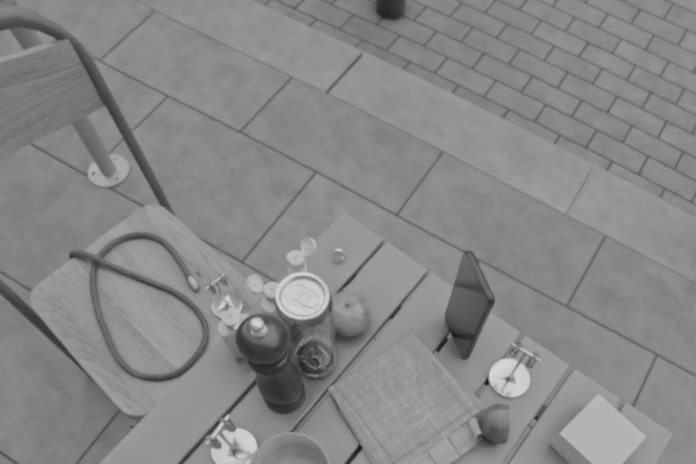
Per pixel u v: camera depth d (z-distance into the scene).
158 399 1.028
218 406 0.755
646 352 1.640
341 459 0.741
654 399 1.592
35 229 1.648
